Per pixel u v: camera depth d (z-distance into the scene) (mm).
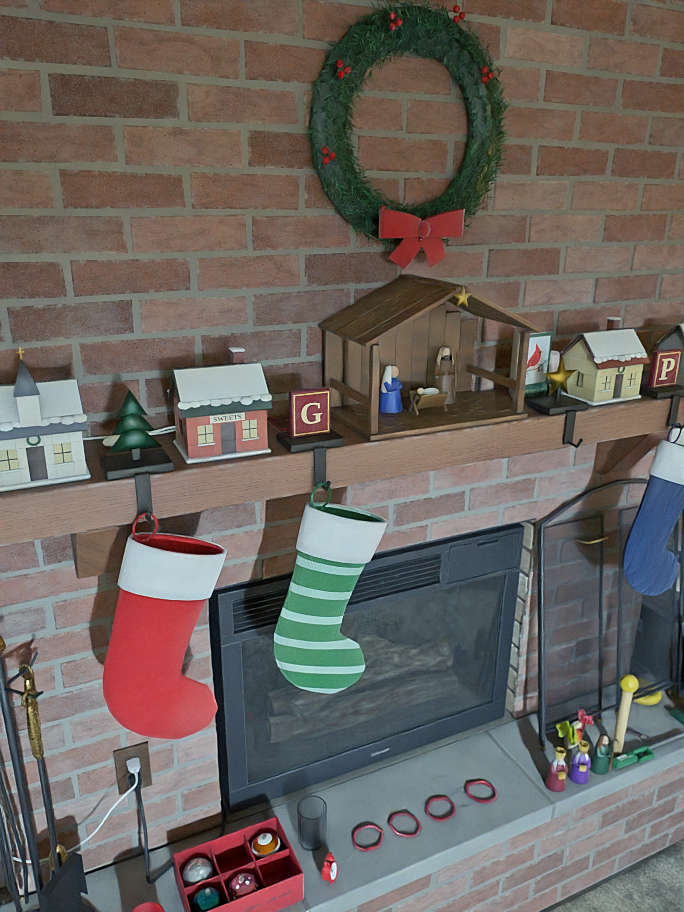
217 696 1616
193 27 1108
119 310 1192
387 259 1375
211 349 1280
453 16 1236
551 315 1591
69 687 1375
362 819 1666
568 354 1499
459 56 1265
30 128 1056
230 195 1210
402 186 1342
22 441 1004
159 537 1124
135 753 1476
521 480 1713
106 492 1054
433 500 1614
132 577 1072
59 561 1285
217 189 1198
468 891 1714
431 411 1374
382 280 1385
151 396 1262
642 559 1595
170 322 1235
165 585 1084
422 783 1770
